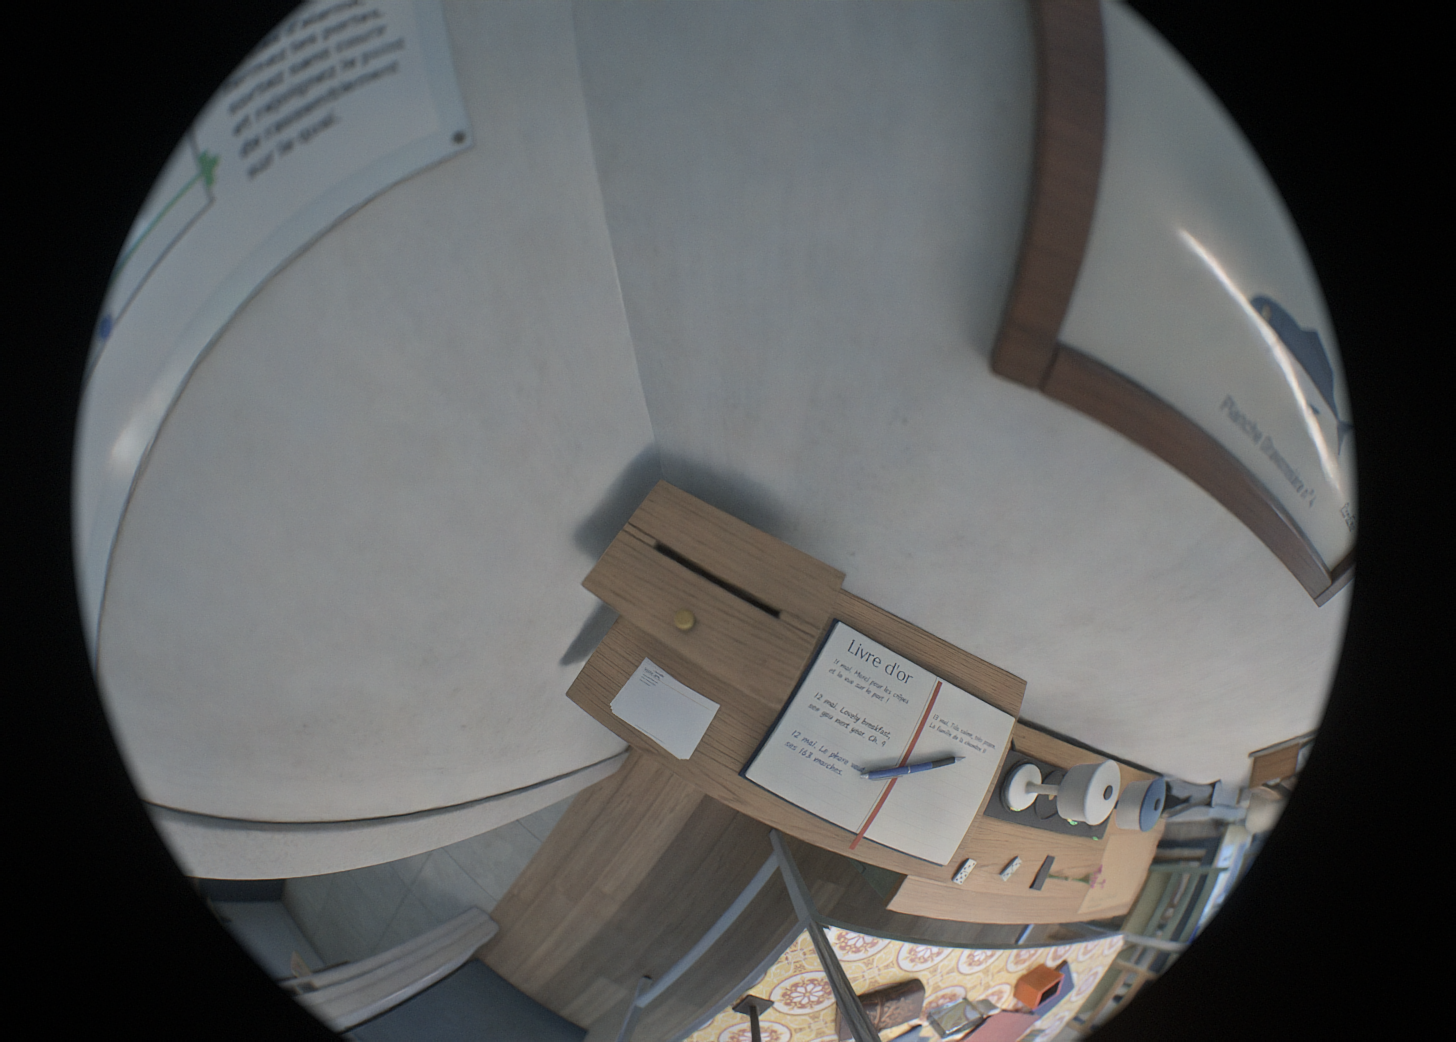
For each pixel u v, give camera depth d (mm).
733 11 62
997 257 109
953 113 69
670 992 538
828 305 185
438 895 662
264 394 71
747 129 119
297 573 109
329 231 66
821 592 297
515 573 296
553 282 201
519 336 201
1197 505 88
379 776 180
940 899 292
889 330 176
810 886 816
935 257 129
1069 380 110
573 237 193
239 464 66
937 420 200
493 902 711
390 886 603
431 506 192
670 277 225
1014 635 308
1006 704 346
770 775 327
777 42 72
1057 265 81
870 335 185
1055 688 328
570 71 103
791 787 318
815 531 384
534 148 128
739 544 323
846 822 290
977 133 70
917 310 156
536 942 629
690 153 142
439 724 251
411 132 66
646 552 322
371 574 160
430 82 52
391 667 188
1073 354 102
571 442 296
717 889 832
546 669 409
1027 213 78
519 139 117
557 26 70
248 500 74
